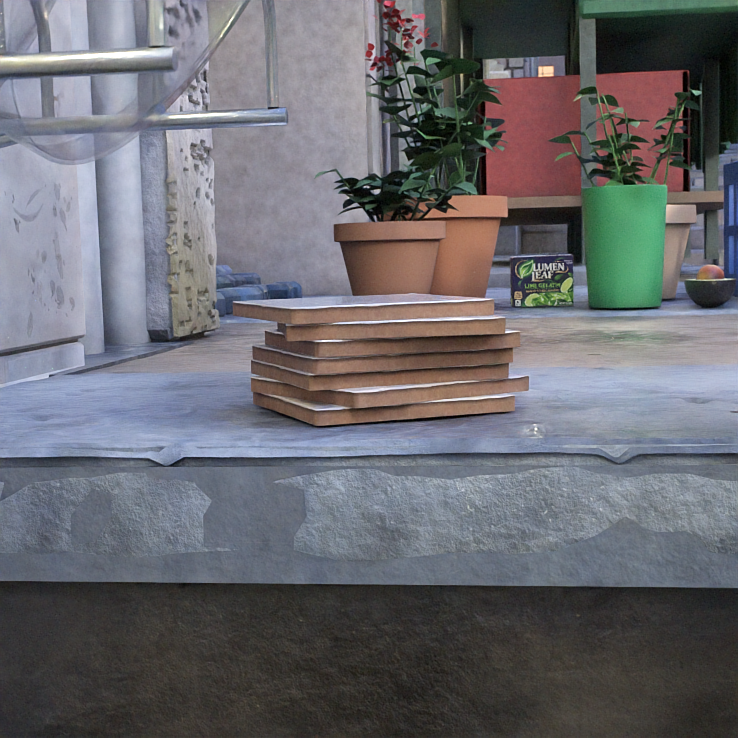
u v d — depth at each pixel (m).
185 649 0.576
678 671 0.548
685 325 1.337
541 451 0.526
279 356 0.637
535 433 0.549
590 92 1.970
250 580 0.548
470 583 0.535
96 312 1.113
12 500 0.559
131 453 0.552
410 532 0.535
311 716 0.572
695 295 1.644
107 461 0.554
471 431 0.560
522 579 0.531
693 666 0.547
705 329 1.256
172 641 0.577
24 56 0.395
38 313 0.897
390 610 0.561
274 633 0.572
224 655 0.574
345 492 0.536
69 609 0.583
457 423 0.588
